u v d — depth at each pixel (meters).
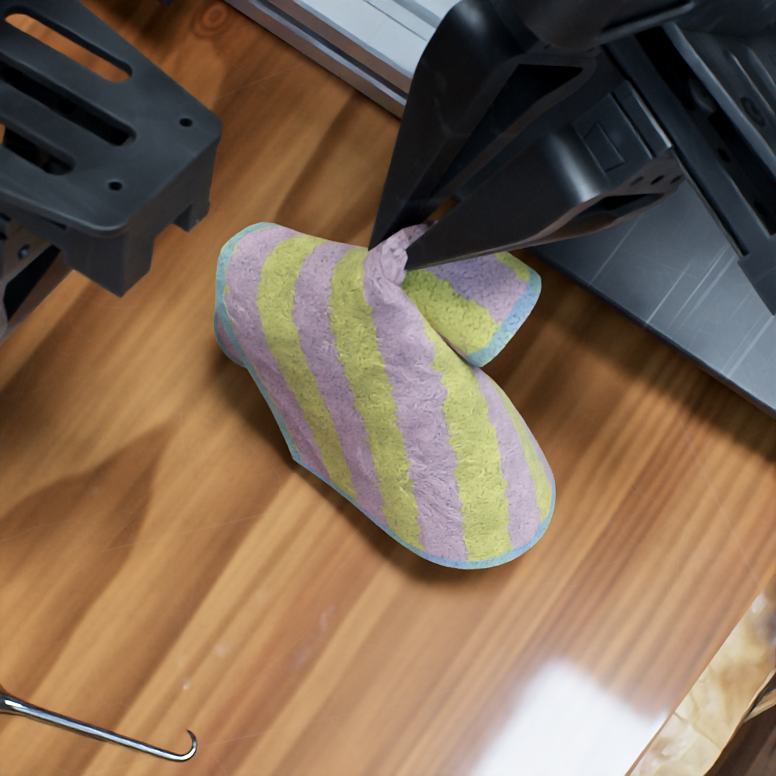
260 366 0.540
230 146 0.655
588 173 0.406
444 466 0.523
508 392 0.623
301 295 0.488
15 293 0.426
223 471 0.616
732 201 0.394
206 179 0.369
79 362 0.630
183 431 0.621
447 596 0.601
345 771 0.584
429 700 0.590
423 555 0.565
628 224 0.592
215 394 0.625
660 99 0.400
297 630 0.599
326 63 0.657
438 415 0.504
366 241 0.642
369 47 0.621
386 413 0.510
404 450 0.523
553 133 0.408
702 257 0.587
